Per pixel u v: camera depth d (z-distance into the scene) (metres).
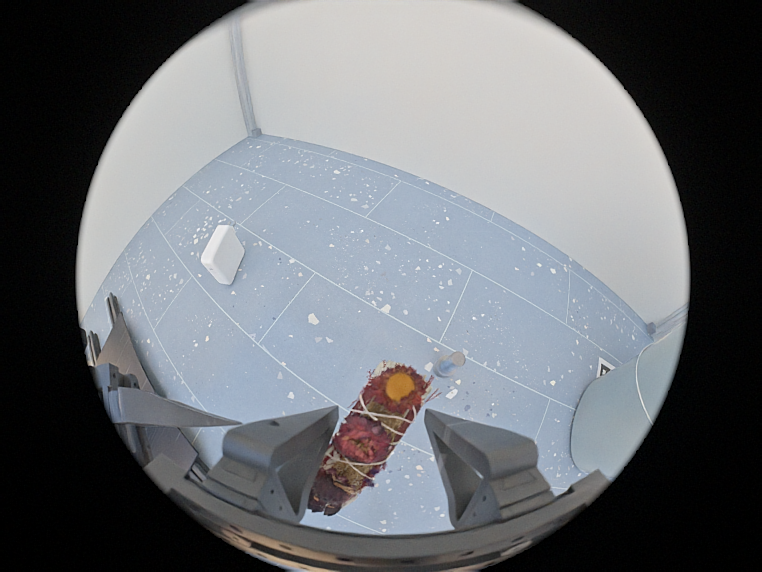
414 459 0.246
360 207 0.472
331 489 0.083
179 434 0.187
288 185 0.507
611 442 0.137
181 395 0.249
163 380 0.253
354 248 0.417
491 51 0.224
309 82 0.441
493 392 0.297
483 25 0.183
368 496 0.213
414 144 0.476
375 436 0.098
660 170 0.149
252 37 0.325
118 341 0.230
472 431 0.075
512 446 0.053
